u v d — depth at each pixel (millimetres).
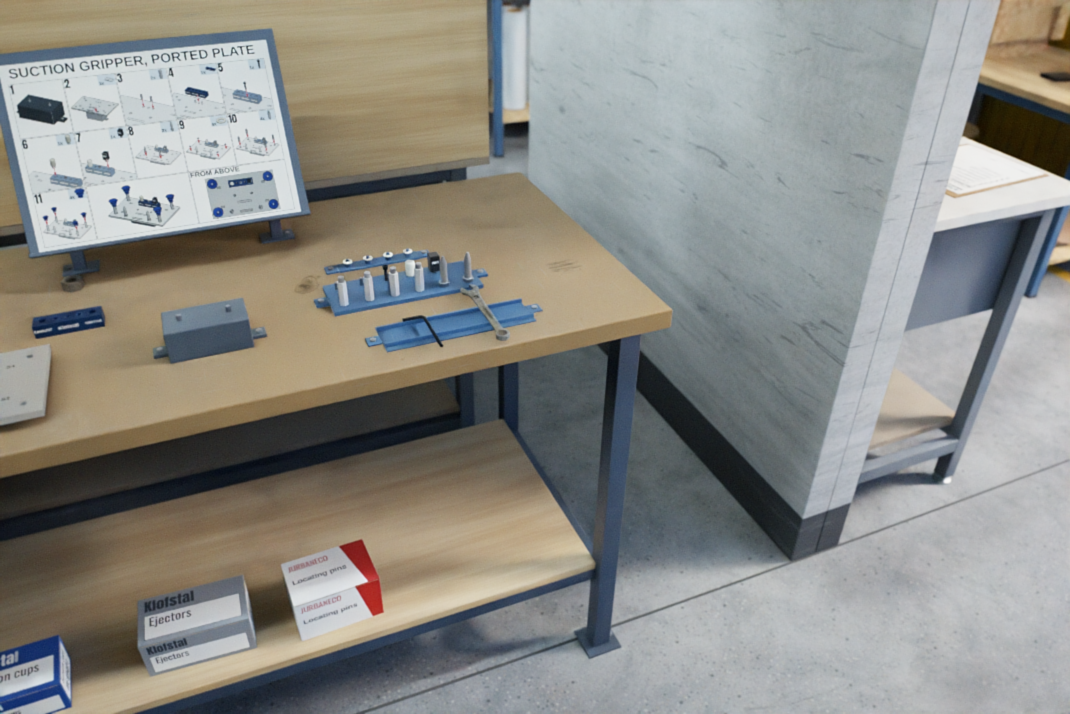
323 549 1737
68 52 1318
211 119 1397
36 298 1355
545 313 1333
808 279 1784
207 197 1400
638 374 2638
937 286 1905
